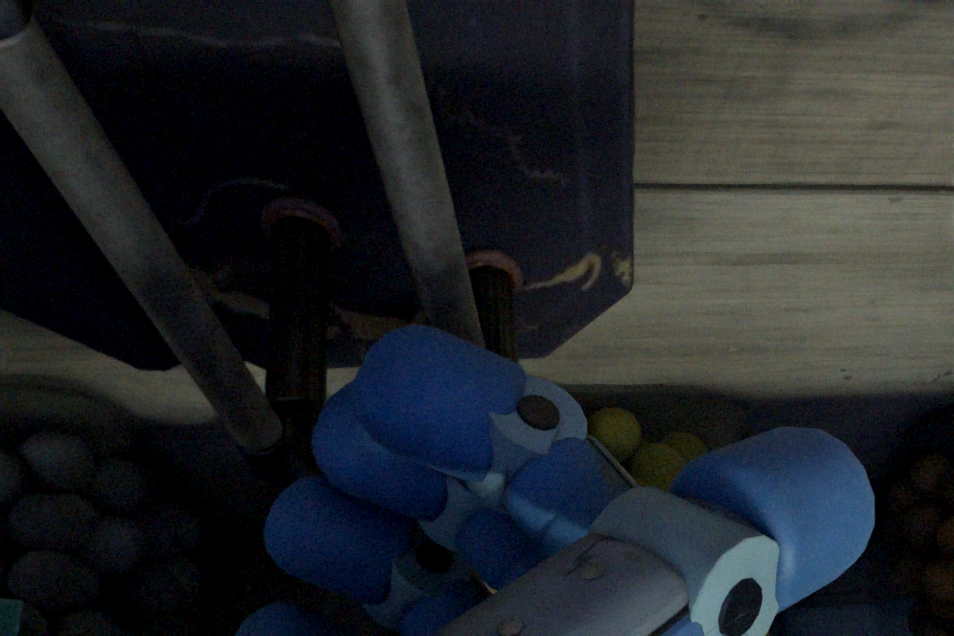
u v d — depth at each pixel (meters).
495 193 0.163
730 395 0.266
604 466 0.104
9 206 0.154
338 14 0.077
